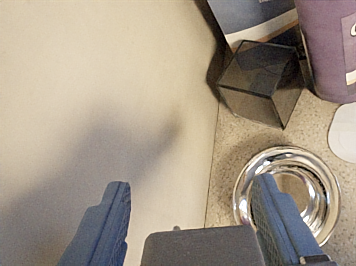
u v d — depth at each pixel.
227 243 0.085
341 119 0.381
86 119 0.212
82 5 0.225
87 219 0.139
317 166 0.335
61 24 0.205
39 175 0.174
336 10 0.276
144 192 0.260
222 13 0.395
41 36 0.189
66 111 0.197
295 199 0.317
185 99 0.357
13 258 0.160
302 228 0.138
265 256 0.152
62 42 0.203
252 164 0.357
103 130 0.226
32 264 0.167
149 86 0.291
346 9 0.276
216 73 0.469
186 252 0.081
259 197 0.164
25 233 0.165
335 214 0.299
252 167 0.355
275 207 0.153
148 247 0.083
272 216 0.147
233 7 0.387
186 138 0.345
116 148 0.236
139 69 0.280
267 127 0.408
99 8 0.242
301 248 0.126
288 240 0.132
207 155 0.392
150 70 0.297
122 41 0.263
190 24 0.405
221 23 0.408
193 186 0.344
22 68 0.174
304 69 0.450
